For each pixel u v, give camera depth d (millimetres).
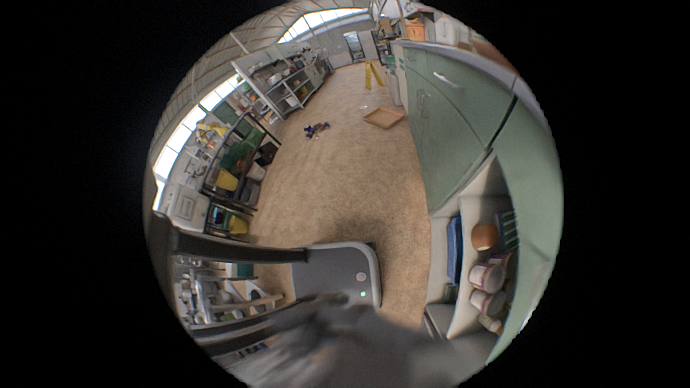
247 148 1264
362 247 596
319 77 2344
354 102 1553
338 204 1013
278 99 1872
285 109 2172
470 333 127
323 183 1134
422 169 759
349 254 599
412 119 757
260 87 1299
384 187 942
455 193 354
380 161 1030
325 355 531
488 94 70
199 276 353
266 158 1529
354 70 2685
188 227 437
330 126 1450
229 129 887
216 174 2428
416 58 254
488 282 140
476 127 152
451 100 206
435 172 513
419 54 211
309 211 1080
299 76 1856
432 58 161
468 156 220
